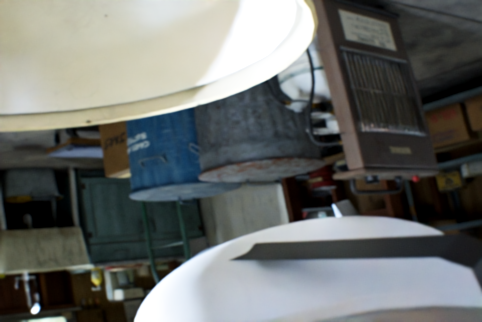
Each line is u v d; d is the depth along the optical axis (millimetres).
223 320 108
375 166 1929
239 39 321
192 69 350
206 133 2450
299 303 104
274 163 2336
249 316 106
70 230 4513
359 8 2140
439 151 3678
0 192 4335
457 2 2306
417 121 2188
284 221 5386
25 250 4287
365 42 2095
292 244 119
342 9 2070
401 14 2383
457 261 88
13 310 4683
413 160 2068
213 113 2432
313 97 2049
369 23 2148
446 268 113
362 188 4415
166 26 343
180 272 133
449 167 3438
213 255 131
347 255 104
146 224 3390
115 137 3249
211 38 333
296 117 2431
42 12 340
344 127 1941
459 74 3340
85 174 4844
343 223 130
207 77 348
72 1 337
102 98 370
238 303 111
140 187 2745
